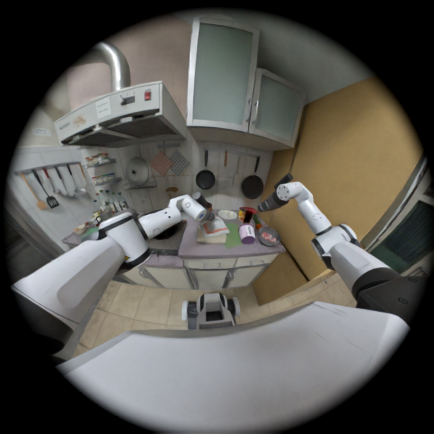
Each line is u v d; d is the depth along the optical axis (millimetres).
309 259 419
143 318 628
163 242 614
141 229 207
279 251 580
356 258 101
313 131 313
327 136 254
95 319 429
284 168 606
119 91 127
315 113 260
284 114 312
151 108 203
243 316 782
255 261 633
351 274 95
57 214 306
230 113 323
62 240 339
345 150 200
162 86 162
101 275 86
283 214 660
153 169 697
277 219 732
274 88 232
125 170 644
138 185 695
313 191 401
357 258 99
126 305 671
